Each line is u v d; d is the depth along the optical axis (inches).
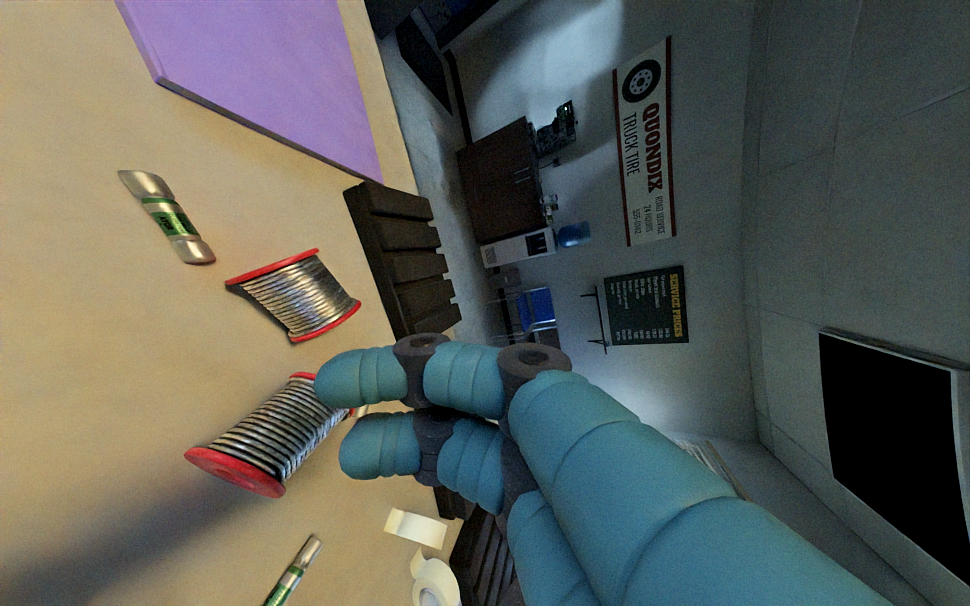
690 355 109.41
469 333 99.47
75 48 6.22
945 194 49.04
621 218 106.88
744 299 98.36
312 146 9.71
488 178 107.36
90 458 5.46
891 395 59.07
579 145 106.75
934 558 61.97
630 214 104.37
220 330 6.99
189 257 6.45
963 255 48.20
